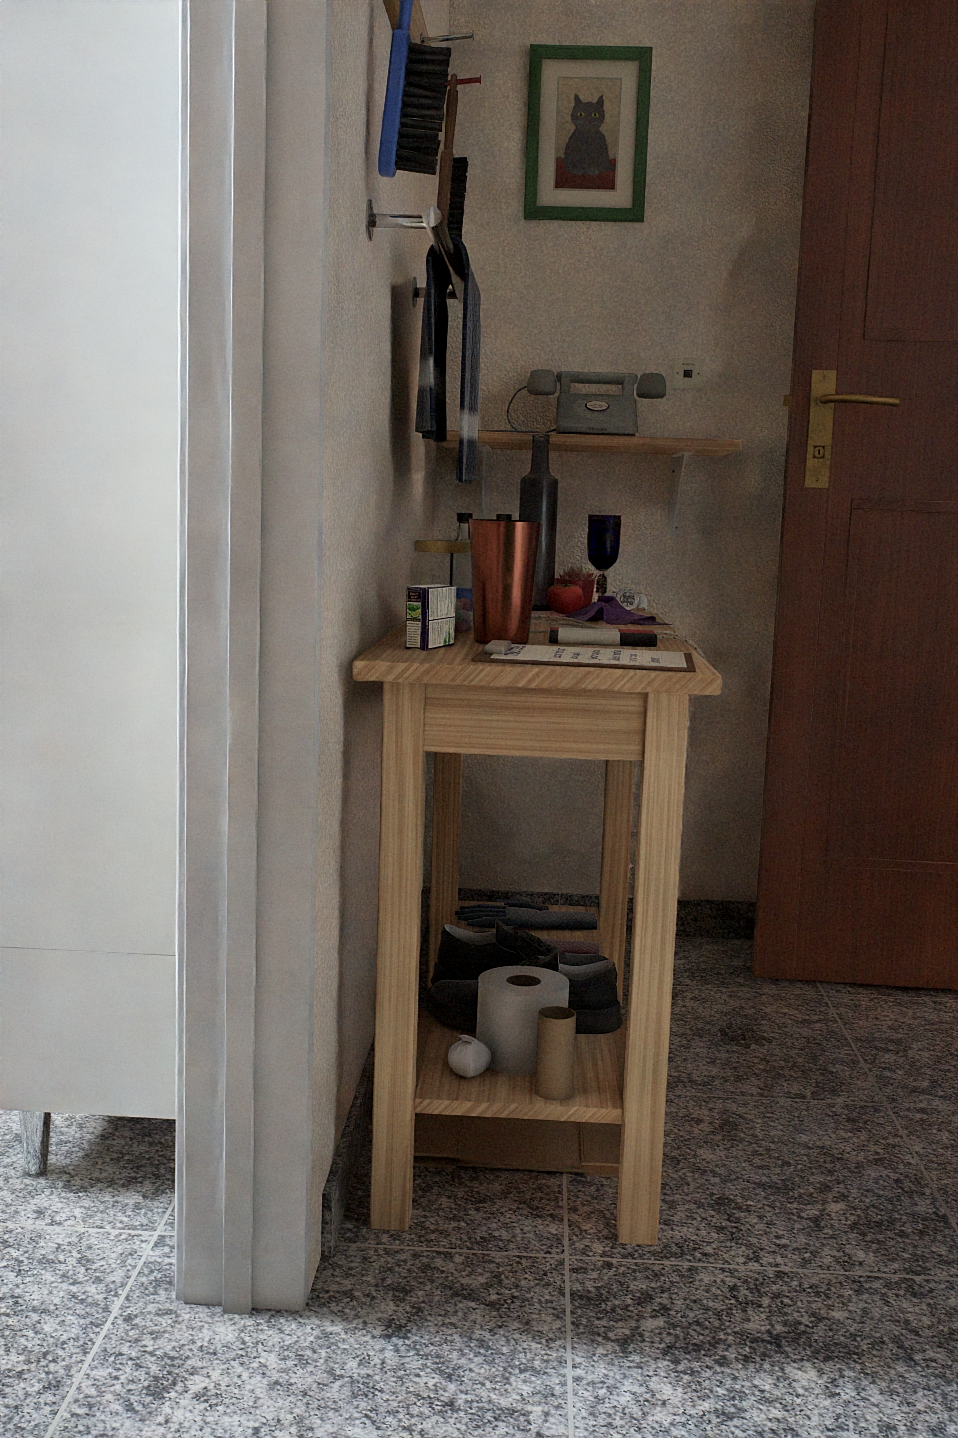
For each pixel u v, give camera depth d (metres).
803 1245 1.613
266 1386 1.323
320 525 1.343
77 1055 1.647
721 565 2.671
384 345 1.789
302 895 1.382
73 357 1.530
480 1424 1.279
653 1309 1.473
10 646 1.580
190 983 1.401
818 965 2.502
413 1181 1.732
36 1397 1.295
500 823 2.764
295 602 1.340
